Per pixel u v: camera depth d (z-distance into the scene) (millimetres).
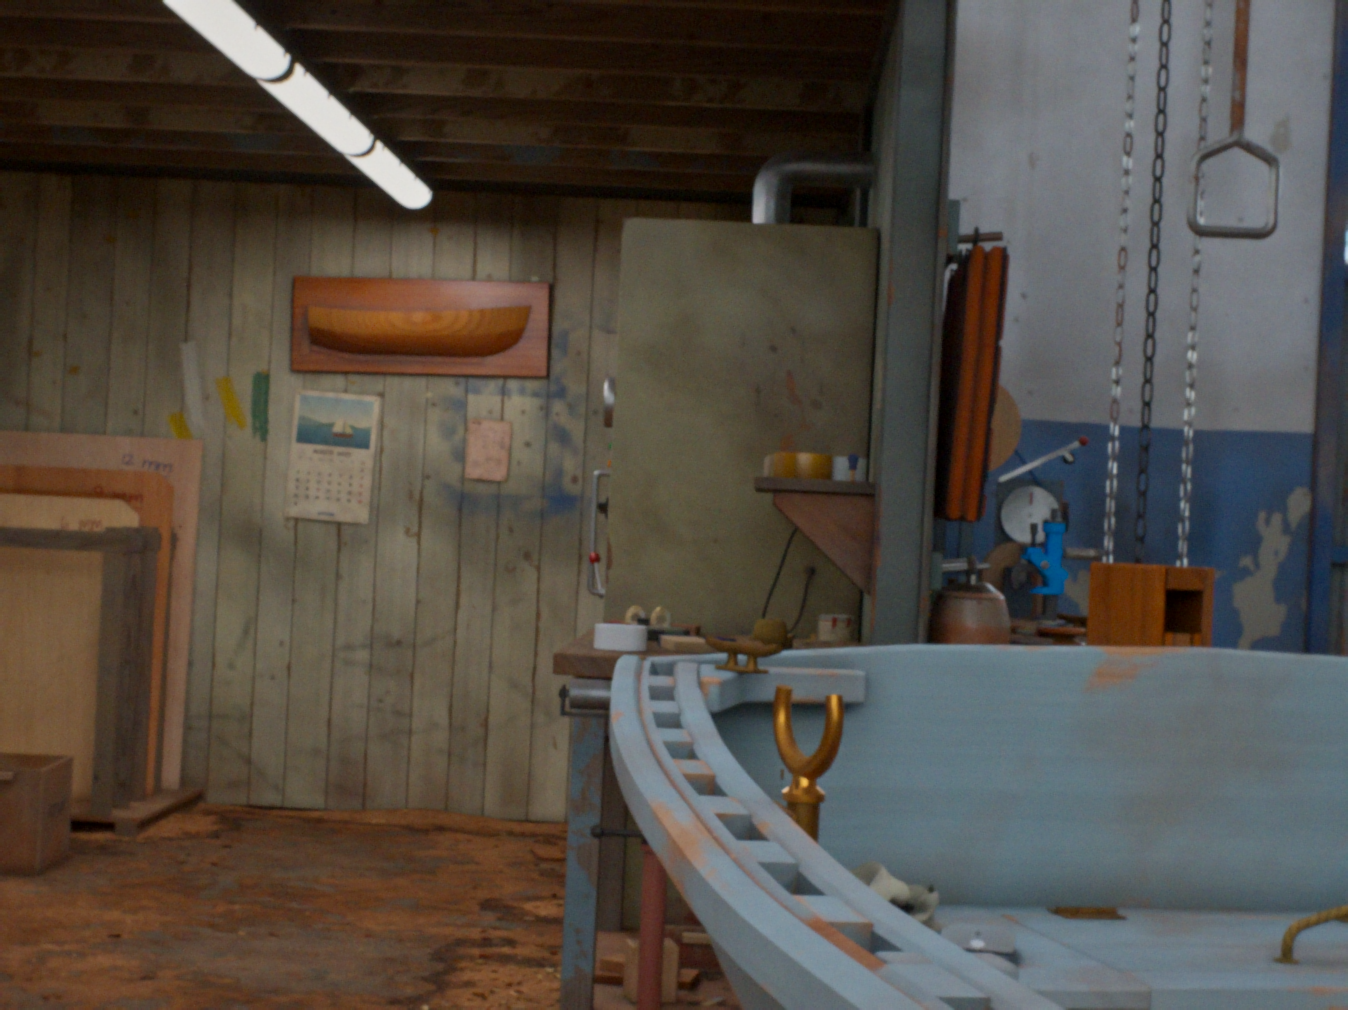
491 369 9051
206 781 9104
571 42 6440
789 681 2356
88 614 8585
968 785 2458
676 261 5821
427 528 9077
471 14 5998
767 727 2413
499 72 6899
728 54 6425
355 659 9085
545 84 6894
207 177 9136
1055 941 2273
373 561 9084
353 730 9084
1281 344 9338
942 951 1096
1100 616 2685
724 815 1507
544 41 6443
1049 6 9375
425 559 9076
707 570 5816
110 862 7639
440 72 6905
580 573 9055
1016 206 9377
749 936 1174
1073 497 9365
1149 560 9354
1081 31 9370
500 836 8677
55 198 9132
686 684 2211
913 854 2446
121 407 9120
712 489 5816
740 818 1508
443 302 9058
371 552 9084
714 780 1680
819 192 8662
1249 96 9346
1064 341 9369
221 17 5480
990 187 9381
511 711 9062
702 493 5817
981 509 4651
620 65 6435
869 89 6494
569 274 9060
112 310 9123
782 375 5811
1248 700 2521
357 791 9081
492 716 9064
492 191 9096
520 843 8524
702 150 7778
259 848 8096
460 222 9076
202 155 8745
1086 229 9367
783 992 1104
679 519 5819
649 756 1749
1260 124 9344
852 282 5806
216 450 9106
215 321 9108
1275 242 9340
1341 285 9226
